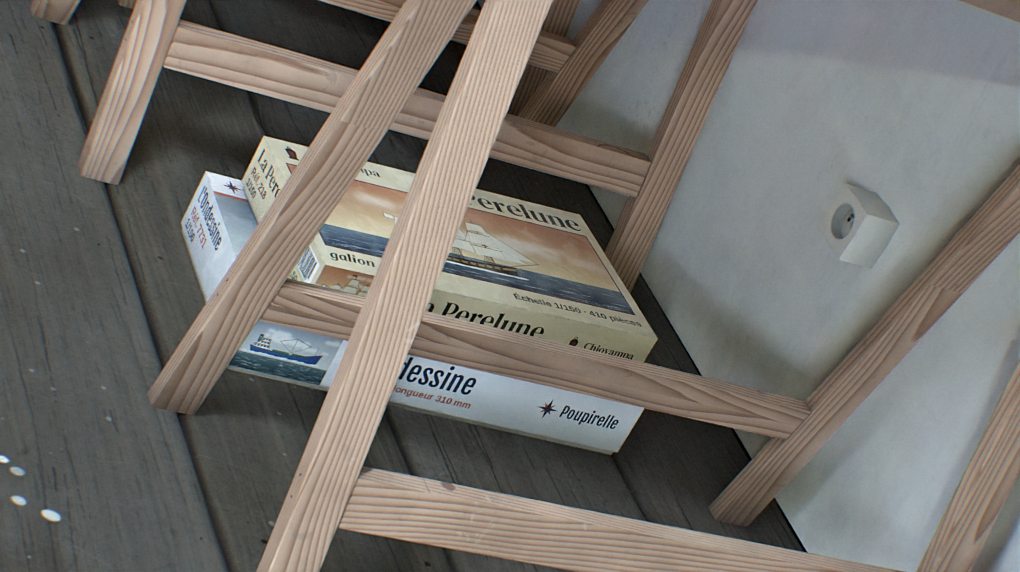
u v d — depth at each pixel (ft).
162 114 9.043
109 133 8.332
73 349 7.436
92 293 7.756
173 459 7.198
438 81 10.550
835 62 9.060
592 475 8.315
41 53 8.981
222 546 6.984
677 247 9.700
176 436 7.308
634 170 9.268
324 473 6.395
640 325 8.362
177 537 6.882
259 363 7.781
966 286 7.790
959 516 7.395
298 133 9.455
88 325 7.590
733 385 8.005
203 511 7.049
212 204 8.157
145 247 8.159
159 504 6.973
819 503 8.589
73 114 8.703
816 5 9.239
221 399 7.599
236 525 7.072
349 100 6.635
